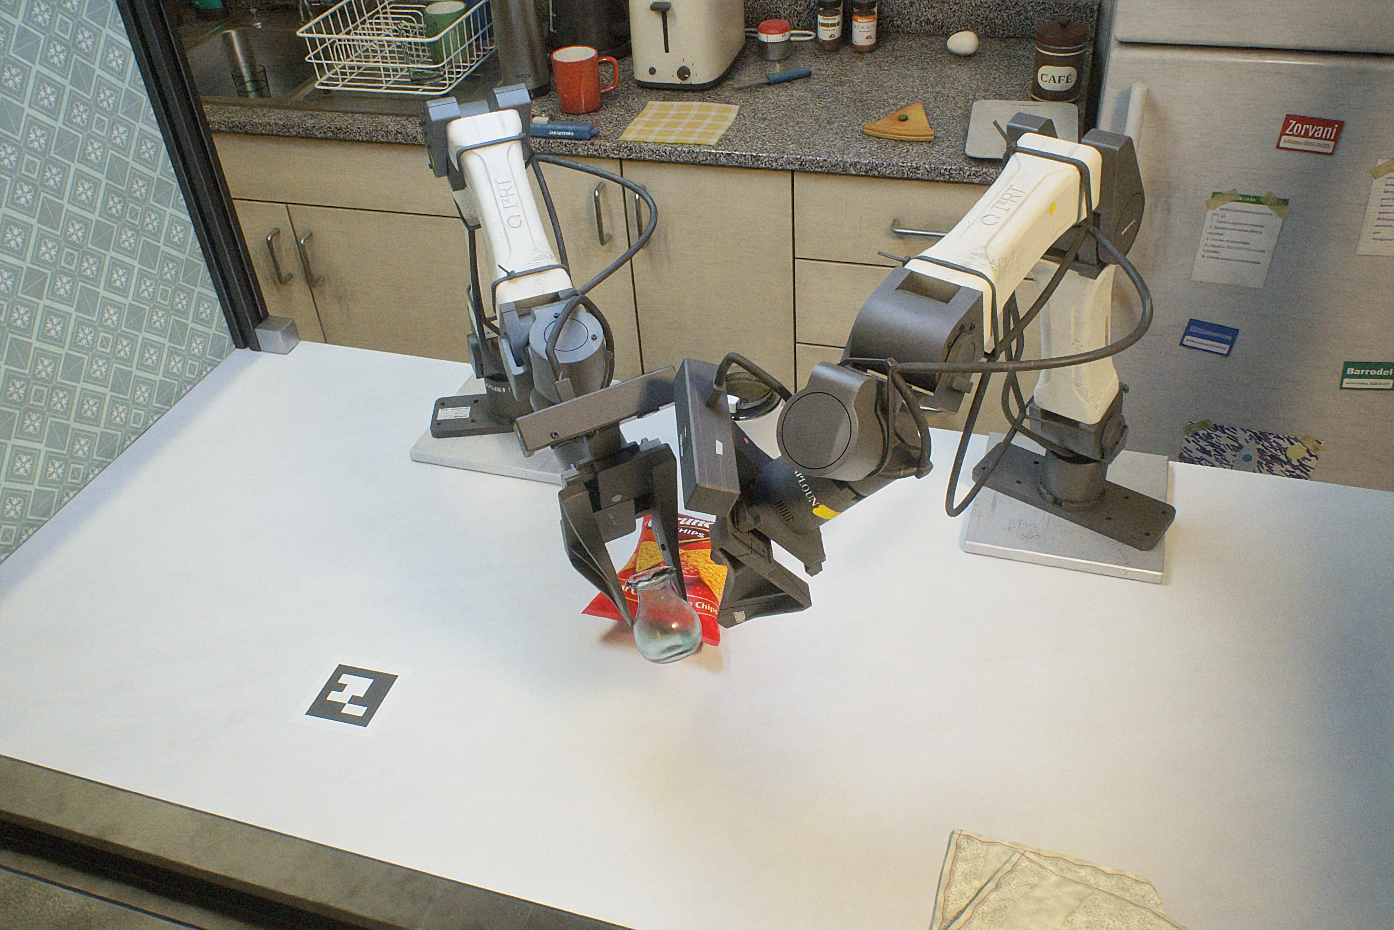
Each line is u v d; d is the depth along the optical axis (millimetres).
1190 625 1141
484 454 1392
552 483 1366
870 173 1944
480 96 2242
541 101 2213
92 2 1322
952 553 1237
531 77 2198
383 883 255
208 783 1066
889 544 1254
